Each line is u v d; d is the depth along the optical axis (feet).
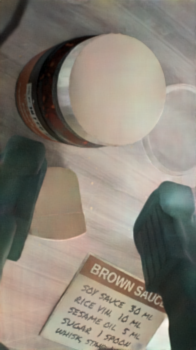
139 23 1.122
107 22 1.076
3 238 0.386
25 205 0.428
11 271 1.057
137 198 1.206
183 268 0.447
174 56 1.194
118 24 1.092
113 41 0.707
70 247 1.129
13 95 0.991
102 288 1.192
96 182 1.136
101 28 1.071
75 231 1.024
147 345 1.318
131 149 1.172
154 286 0.478
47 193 1.023
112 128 0.732
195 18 1.211
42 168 0.491
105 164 1.140
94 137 0.719
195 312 0.396
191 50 1.220
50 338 1.137
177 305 0.431
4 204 0.426
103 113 0.719
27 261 1.075
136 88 0.742
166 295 0.458
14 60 0.977
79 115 0.699
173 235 0.480
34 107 0.830
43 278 1.104
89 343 1.203
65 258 1.127
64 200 1.038
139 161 1.190
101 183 1.143
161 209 0.515
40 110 0.807
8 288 1.060
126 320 1.254
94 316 1.195
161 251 0.469
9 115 0.995
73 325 1.166
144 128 0.763
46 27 1.000
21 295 1.081
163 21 1.158
